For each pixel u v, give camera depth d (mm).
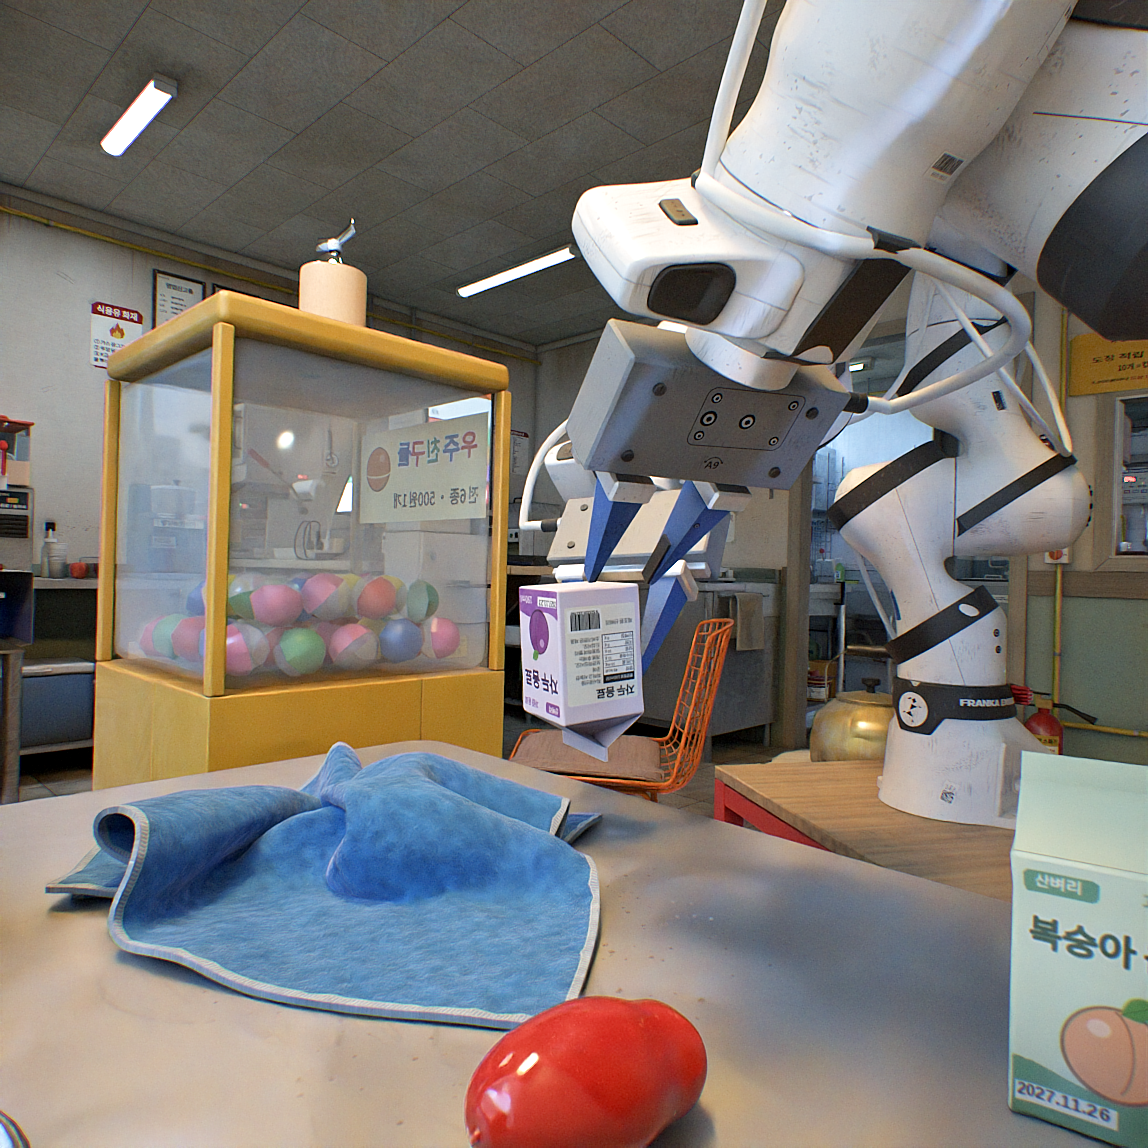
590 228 297
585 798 560
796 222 273
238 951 314
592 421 350
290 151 2979
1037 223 296
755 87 2515
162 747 716
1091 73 272
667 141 2841
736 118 2687
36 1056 254
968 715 820
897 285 291
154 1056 255
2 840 446
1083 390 3179
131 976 304
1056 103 279
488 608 2707
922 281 875
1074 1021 230
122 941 314
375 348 750
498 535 866
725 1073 254
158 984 299
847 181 269
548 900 368
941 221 793
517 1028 212
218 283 3927
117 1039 264
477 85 2543
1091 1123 228
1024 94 285
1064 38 278
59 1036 265
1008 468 811
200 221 3611
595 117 2704
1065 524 799
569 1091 195
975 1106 241
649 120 2713
